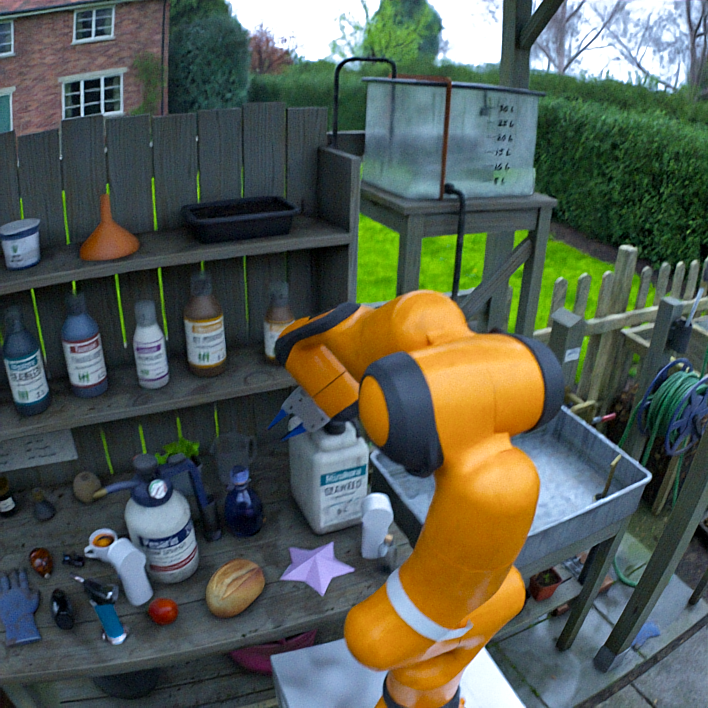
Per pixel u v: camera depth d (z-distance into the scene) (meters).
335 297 1.384
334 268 1.360
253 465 1.539
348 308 0.780
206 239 1.147
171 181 1.223
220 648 1.033
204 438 1.545
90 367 1.190
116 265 1.055
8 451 1.304
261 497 1.427
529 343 0.597
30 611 0.997
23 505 1.310
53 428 1.132
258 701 1.406
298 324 0.926
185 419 1.496
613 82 13.489
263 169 1.301
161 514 1.083
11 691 0.915
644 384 2.063
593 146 6.450
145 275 1.291
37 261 1.057
